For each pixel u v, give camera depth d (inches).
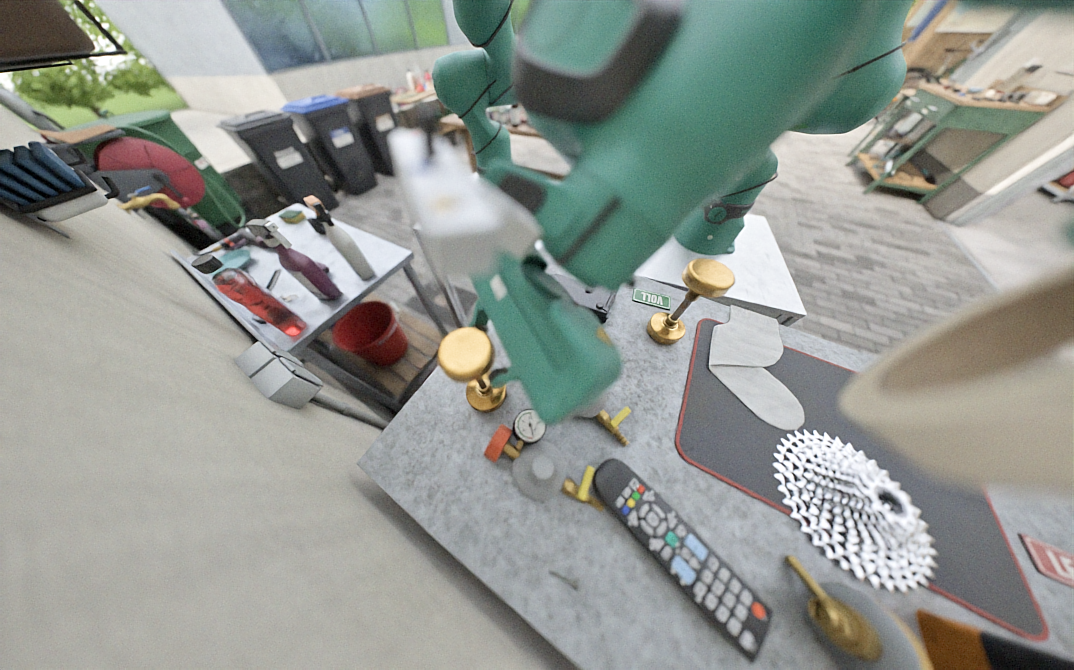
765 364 13.65
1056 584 7.96
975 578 8.12
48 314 7.30
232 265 33.05
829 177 111.16
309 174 92.93
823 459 10.43
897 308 61.85
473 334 9.41
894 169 90.94
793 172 115.17
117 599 3.29
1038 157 67.56
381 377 46.16
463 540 9.67
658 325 14.89
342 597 5.73
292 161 86.71
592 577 8.86
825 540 8.88
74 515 3.75
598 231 5.41
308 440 12.44
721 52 3.78
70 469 4.26
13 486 3.54
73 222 16.81
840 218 89.23
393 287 73.46
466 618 7.86
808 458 10.51
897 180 94.18
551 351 7.06
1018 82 75.28
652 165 4.74
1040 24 78.72
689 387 13.17
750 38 3.60
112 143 46.04
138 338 9.74
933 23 126.06
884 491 8.84
